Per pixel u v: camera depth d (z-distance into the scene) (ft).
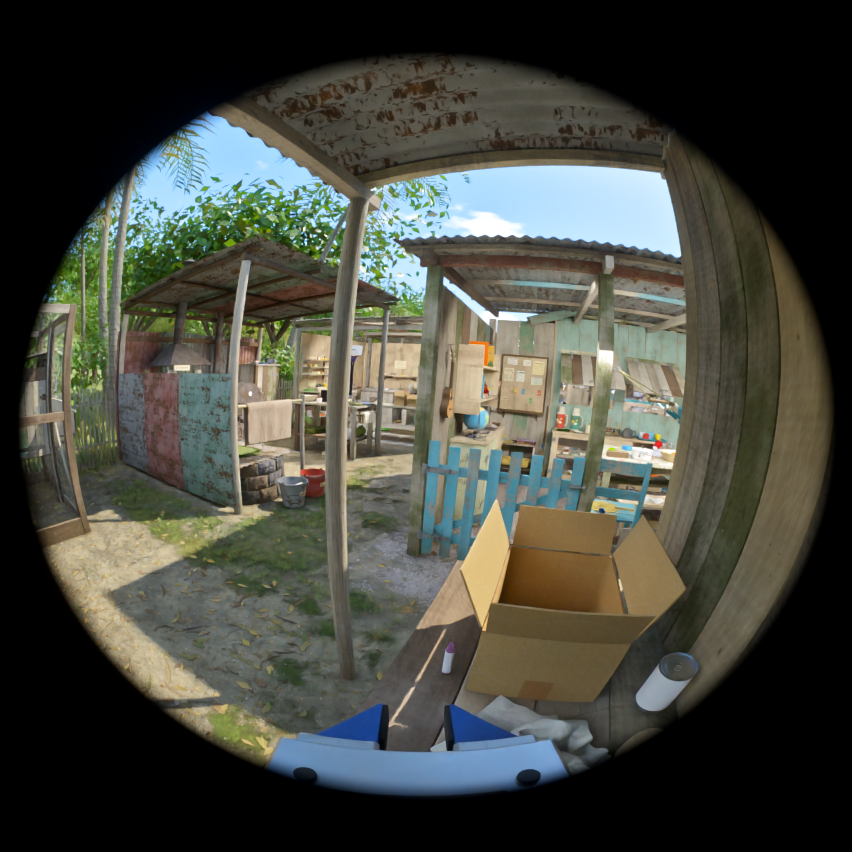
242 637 4.497
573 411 15.582
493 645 1.481
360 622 5.547
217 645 4.105
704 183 1.473
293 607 5.675
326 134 2.193
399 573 7.449
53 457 6.627
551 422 16.237
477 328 12.216
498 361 13.140
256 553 7.472
